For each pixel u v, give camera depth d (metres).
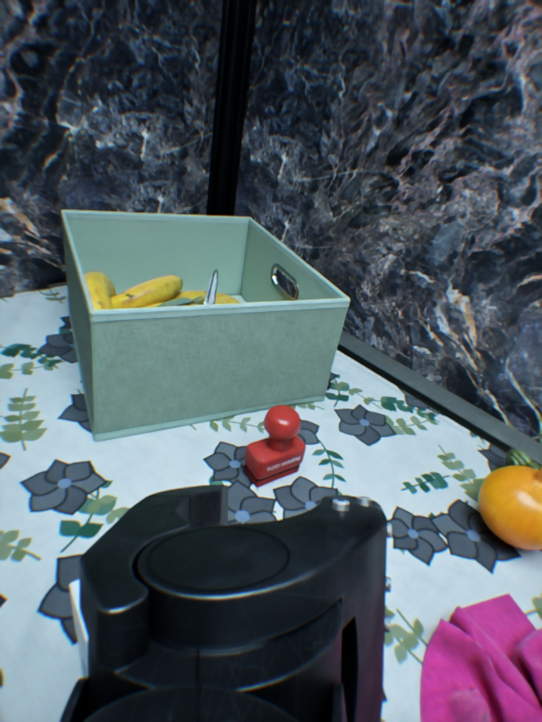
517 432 0.622
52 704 0.288
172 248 0.716
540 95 0.503
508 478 0.431
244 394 0.538
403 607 0.381
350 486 0.486
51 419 0.498
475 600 0.397
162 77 0.726
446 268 0.633
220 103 0.800
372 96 0.640
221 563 0.117
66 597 0.344
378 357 0.734
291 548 0.127
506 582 0.418
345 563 0.126
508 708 0.308
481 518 0.478
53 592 0.346
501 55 0.519
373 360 0.723
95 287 0.558
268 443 0.457
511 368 0.608
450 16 0.544
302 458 0.476
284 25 0.709
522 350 0.592
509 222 0.561
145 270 0.717
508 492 0.421
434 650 0.348
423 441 0.570
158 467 0.466
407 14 0.578
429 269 0.651
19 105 0.615
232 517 0.429
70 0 0.598
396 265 0.687
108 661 0.096
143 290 0.625
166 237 0.702
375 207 0.685
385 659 0.344
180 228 0.704
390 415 0.605
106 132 0.708
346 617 0.128
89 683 0.106
